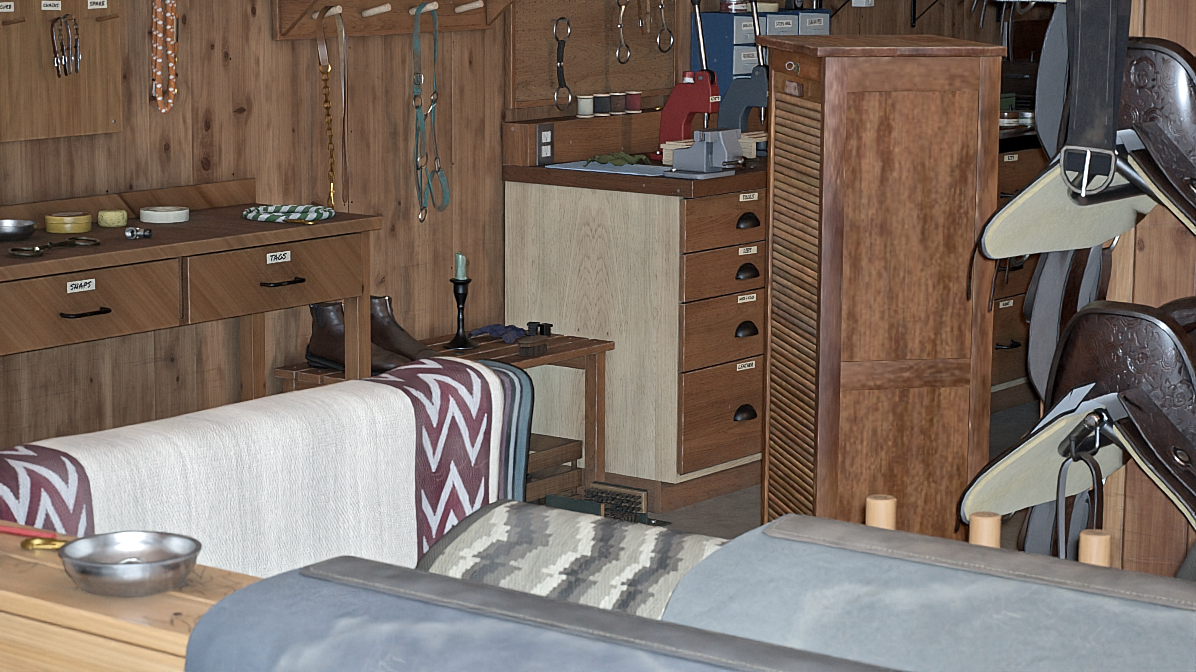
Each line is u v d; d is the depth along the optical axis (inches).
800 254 216.93
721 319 277.29
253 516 114.82
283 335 259.46
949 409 214.07
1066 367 170.88
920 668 87.48
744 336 279.66
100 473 107.70
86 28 234.20
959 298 212.68
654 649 75.80
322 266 238.03
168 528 110.64
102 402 241.48
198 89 246.90
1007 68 352.79
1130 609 86.06
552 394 283.74
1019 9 172.49
